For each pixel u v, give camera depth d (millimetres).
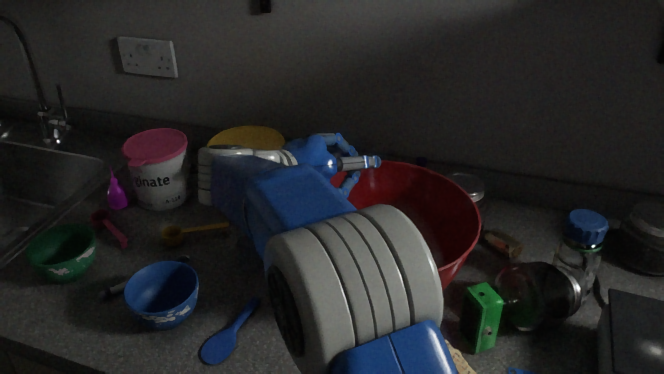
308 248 332
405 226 347
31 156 1368
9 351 851
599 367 704
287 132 1188
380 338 320
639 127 912
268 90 1153
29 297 902
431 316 336
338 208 396
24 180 1420
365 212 364
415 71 1011
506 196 1055
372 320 320
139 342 809
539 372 730
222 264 946
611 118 922
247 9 1077
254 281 906
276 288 354
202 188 672
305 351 331
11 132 1423
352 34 1021
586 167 979
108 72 1298
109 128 1375
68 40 1295
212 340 800
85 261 901
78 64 1321
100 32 1246
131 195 1145
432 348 324
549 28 889
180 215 1075
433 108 1033
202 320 839
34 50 1354
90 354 795
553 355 751
